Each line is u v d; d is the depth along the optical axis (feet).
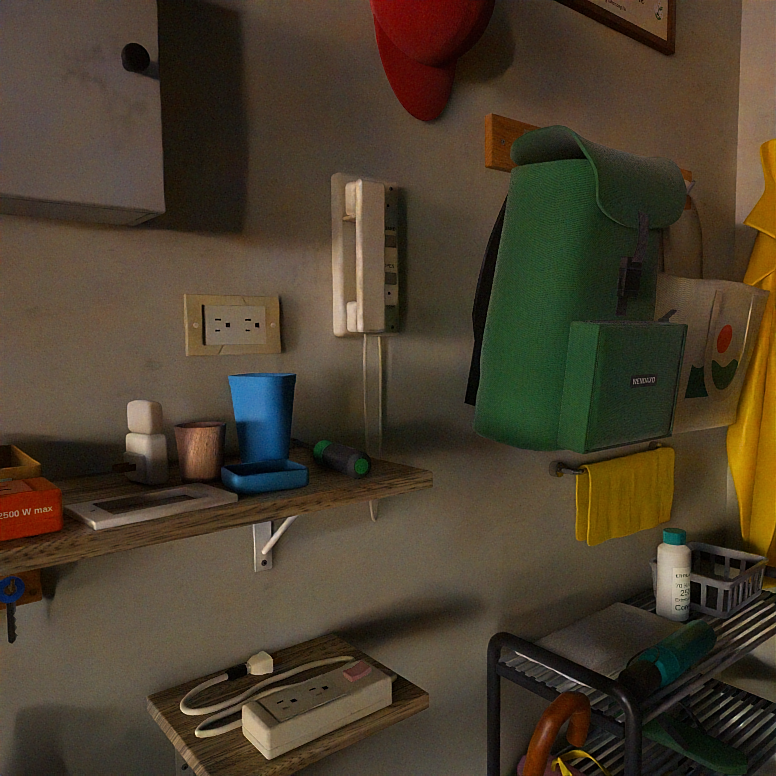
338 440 2.907
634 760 2.842
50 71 1.847
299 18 2.670
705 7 4.657
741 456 4.711
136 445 2.084
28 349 2.129
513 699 3.764
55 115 1.861
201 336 2.465
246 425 2.262
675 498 4.785
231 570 2.621
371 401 3.008
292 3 2.647
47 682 2.221
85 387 2.243
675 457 4.752
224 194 2.514
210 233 2.488
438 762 3.413
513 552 3.691
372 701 2.276
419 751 3.323
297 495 1.918
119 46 1.956
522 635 3.782
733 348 4.316
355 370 2.943
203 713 2.298
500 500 3.598
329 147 2.793
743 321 4.301
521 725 3.823
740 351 4.427
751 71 4.964
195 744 2.135
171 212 2.392
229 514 1.781
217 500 1.805
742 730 4.064
